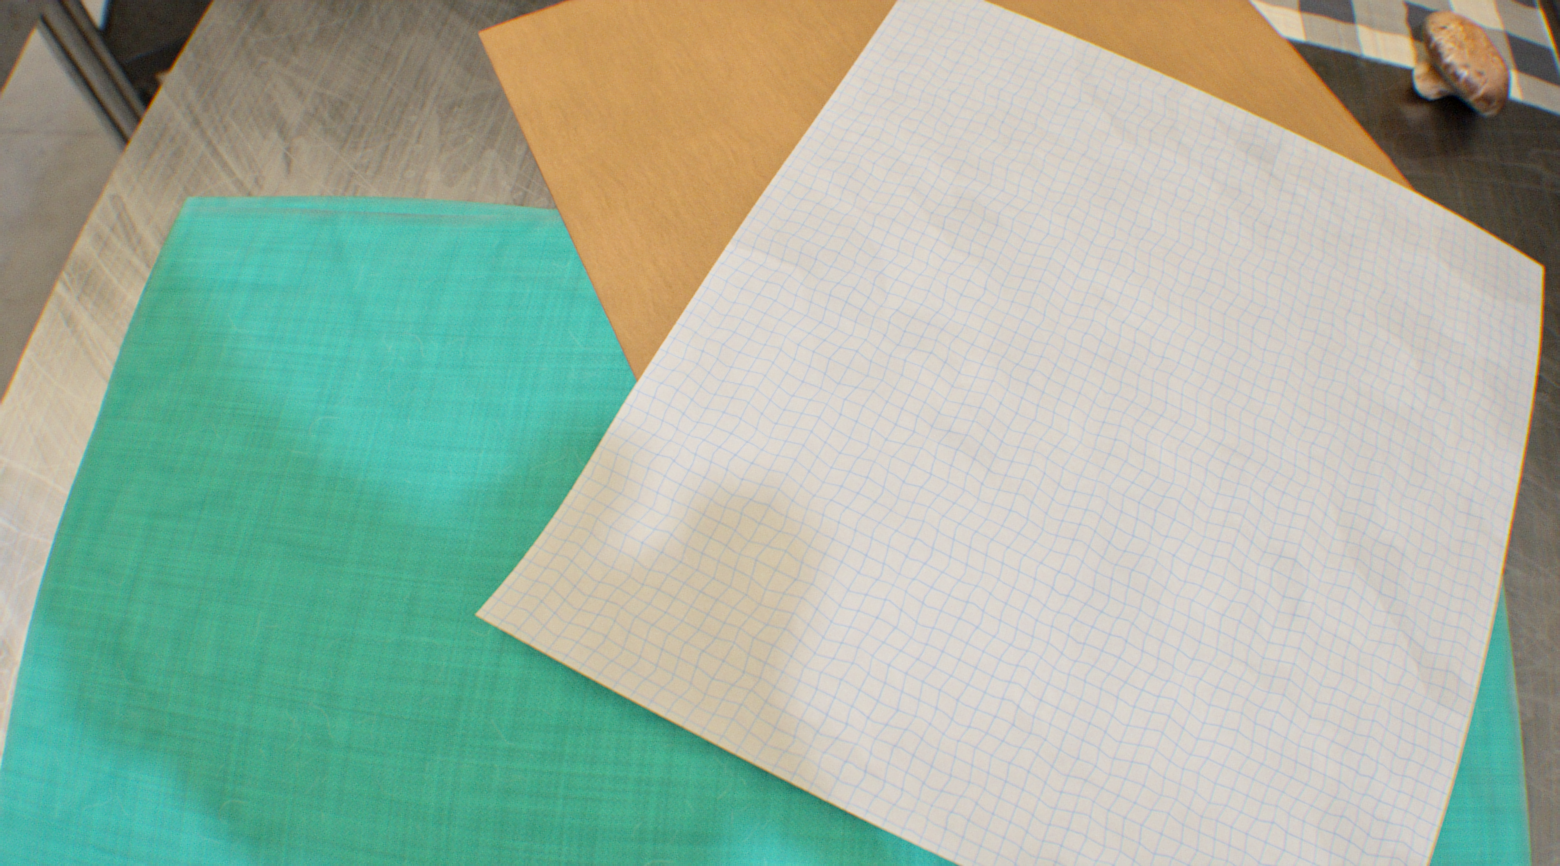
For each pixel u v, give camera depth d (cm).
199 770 26.8
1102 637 28.4
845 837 26.5
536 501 30.3
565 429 31.3
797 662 27.9
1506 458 30.8
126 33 138.2
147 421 31.2
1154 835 26.2
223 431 31.1
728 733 26.3
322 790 26.7
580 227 33.7
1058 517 29.7
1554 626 28.8
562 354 32.3
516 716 27.7
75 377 32.2
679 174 34.7
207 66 38.1
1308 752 27.1
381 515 30.1
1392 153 36.7
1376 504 30.1
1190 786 26.9
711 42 37.5
